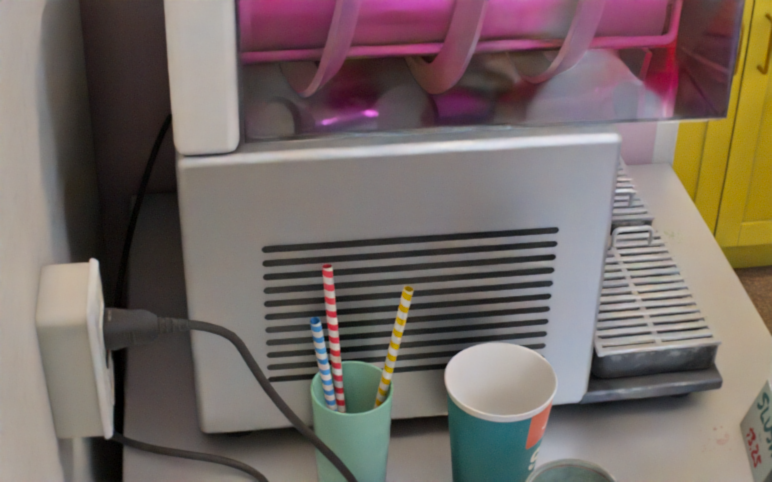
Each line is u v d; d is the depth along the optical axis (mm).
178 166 994
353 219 1040
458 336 1123
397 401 1155
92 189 1405
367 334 1107
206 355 1095
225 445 1167
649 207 1384
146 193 1525
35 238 932
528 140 1027
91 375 931
